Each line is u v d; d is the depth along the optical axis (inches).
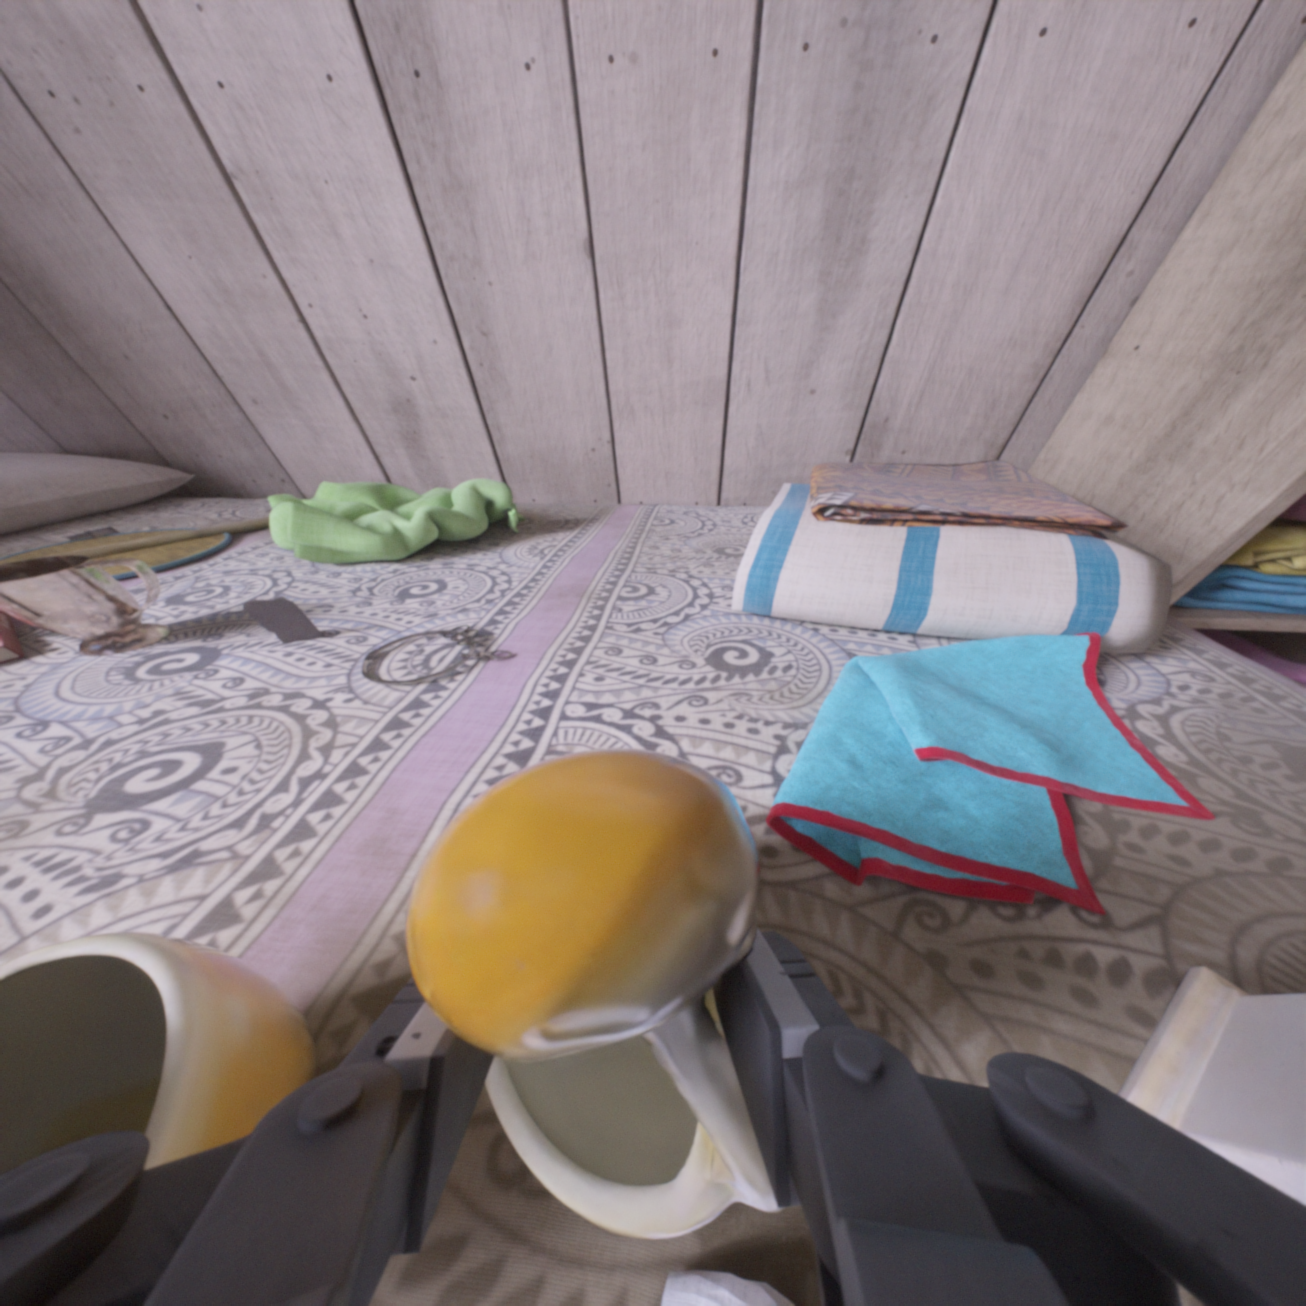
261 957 6.47
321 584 18.36
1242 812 8.53
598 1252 4.27
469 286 23.88
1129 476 21.59
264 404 29.58
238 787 9.32
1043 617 12.27
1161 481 20.03
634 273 22.78
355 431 30.50
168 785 9.33
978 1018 5.76
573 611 16.32
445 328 25.43
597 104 18.63
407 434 30.46
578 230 21.81
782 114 18.44
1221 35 16.21
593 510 29.13
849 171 19.49
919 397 26.07
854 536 14.32
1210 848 7.87
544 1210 4.50
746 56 17.41
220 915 7.02
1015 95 17.59
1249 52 16.51
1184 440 19.17
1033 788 8.73
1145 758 9.70
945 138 18.57
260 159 20.78
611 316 24.27
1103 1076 5.27
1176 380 19.69
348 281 24.11
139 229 23.05
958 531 13.87
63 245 23.88
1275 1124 4.05
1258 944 6.62
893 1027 5.73
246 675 12.84
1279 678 12.53
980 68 17.19
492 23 17.39
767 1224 4.39
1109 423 22.92
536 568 19.93
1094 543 12.76
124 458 33.83
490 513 23.98
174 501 31.74
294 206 21.95
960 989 6.03
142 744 10.34
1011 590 12.51
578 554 21.43
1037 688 11.56
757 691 11.88
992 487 17.12
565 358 26.15
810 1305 4.02
